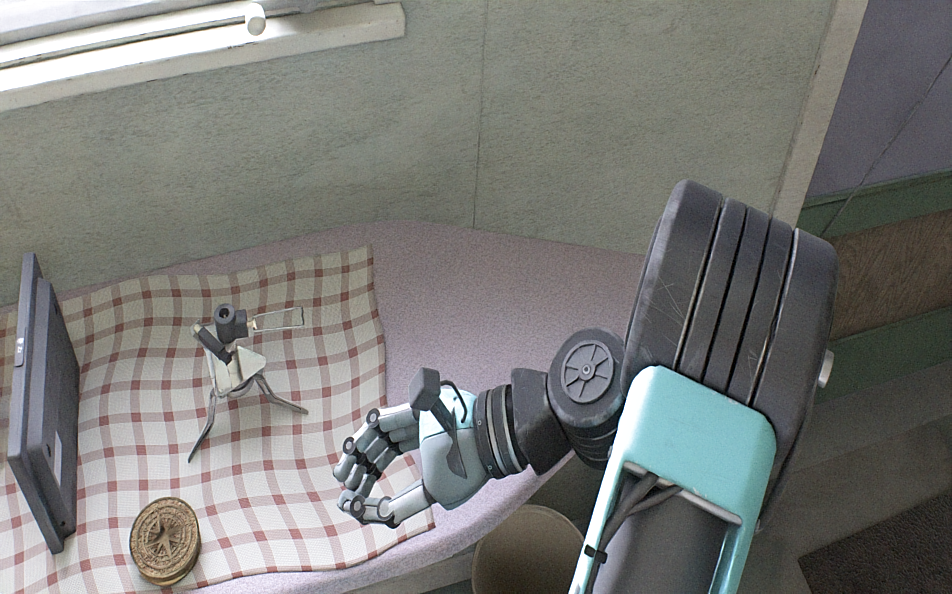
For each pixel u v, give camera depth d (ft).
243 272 3.440
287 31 3.087
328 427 3.085
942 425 6.998
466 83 3.589
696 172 4.339
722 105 4.117
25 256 2.813
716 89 4.043
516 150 3.889
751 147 4.356
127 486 2.892
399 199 3.846
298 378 3.187
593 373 2.265
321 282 3.439
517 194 4.050
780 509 6.470
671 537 1.419
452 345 3.327
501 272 3.544
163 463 2.952
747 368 1.381
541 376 2.351
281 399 3.085
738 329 1.380
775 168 4.510
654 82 3.900
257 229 3.694
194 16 3.071
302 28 3.102
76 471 2.889
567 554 5.386
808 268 1.394
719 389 1.408
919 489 6.642
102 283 3.365
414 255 3.559
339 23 3.132
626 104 3.928
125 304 3.309
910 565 6.244
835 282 1.392
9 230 3.287
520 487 3.024
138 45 2.995
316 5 3.035
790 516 6.442
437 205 3.937
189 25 3.046
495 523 2.985
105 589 2.687
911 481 6.678
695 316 1.398
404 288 3.461
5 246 3.324
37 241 3.362
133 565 2.741
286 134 3.459
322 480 2.965
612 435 2.275
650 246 1.487
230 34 3.058
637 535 1.443
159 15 3.064
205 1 3.103
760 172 4.492
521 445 2.322
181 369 3.168
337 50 3.307
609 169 4.139
